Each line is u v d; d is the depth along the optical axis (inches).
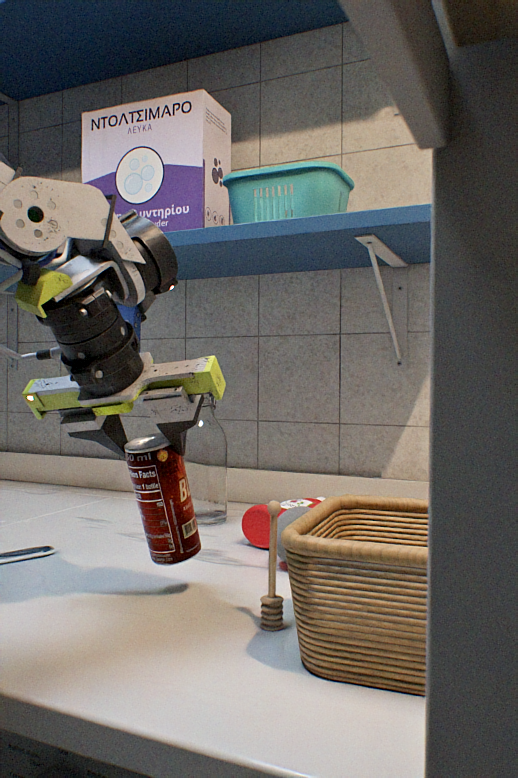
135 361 21.23
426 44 6.37
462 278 7.90
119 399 21.02
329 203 34.61
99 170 42.02
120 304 23.11
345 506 23.96
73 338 19.68
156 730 15.10
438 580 8.05
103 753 15.57
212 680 17.68
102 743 15.58
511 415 7.67
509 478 7.69
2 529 35.43
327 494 41.19
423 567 16.29
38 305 18.41
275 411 43.49
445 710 8.02
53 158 51.59
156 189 40.32
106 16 40.55
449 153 7.95
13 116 53.14
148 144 40.53
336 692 17.03
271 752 14.23
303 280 42.55
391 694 16.94
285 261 38.91
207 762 14.33
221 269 41.84
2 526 36.32
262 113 43.72
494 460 7.76
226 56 44.85
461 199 7.89
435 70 6.89
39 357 21.56
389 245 34.15
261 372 43.91
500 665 7.74
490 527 7.78
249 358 44.29
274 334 43.48
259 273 43.28
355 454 41.15
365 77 40.65
